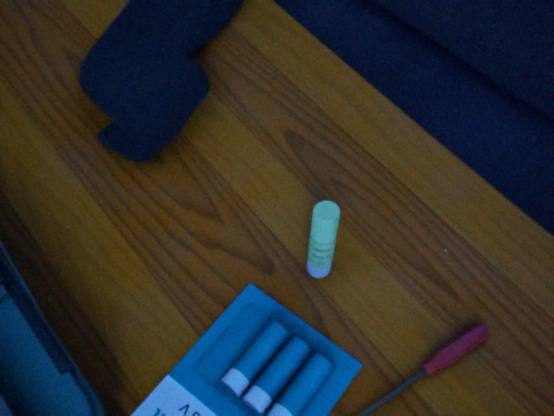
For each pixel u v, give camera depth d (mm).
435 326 403
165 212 446
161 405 370
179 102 468
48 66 523
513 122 1027
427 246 435
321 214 367
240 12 567
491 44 982
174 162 471
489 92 1063
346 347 393
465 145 998
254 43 545
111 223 440
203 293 412
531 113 1039
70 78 516
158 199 452
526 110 1042
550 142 1005
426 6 1038
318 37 1131
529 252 435
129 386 377
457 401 377
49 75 518
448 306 411
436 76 1082
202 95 485
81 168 466
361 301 411
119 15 528
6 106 498
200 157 474
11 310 359
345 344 394
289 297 411
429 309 409
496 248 436
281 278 419
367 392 378
